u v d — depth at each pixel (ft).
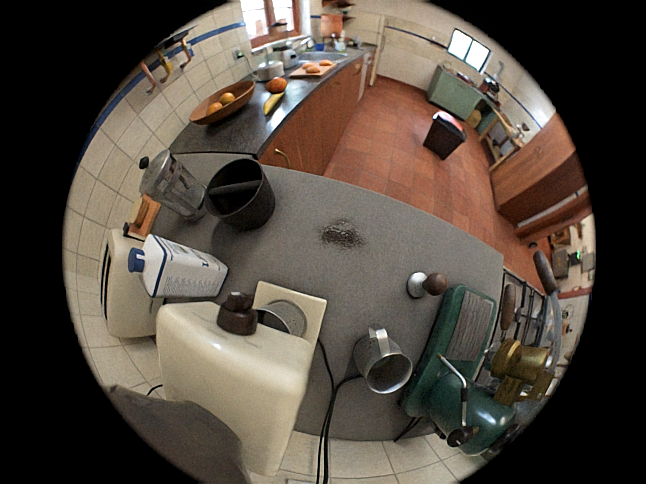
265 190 0.847
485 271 0.993
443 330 0.784
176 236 1.043
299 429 0.724
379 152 4.761
